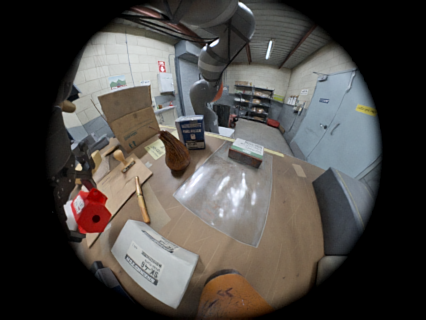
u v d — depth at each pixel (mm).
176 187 166
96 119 471
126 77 604
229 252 72
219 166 216
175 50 957
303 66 734
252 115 3647
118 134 200
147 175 179
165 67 1107
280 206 120
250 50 1199
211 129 580
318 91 581
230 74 2727
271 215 111
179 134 225
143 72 805
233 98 3514
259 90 2691
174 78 1480
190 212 127
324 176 100
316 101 706
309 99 912
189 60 1405
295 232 71
